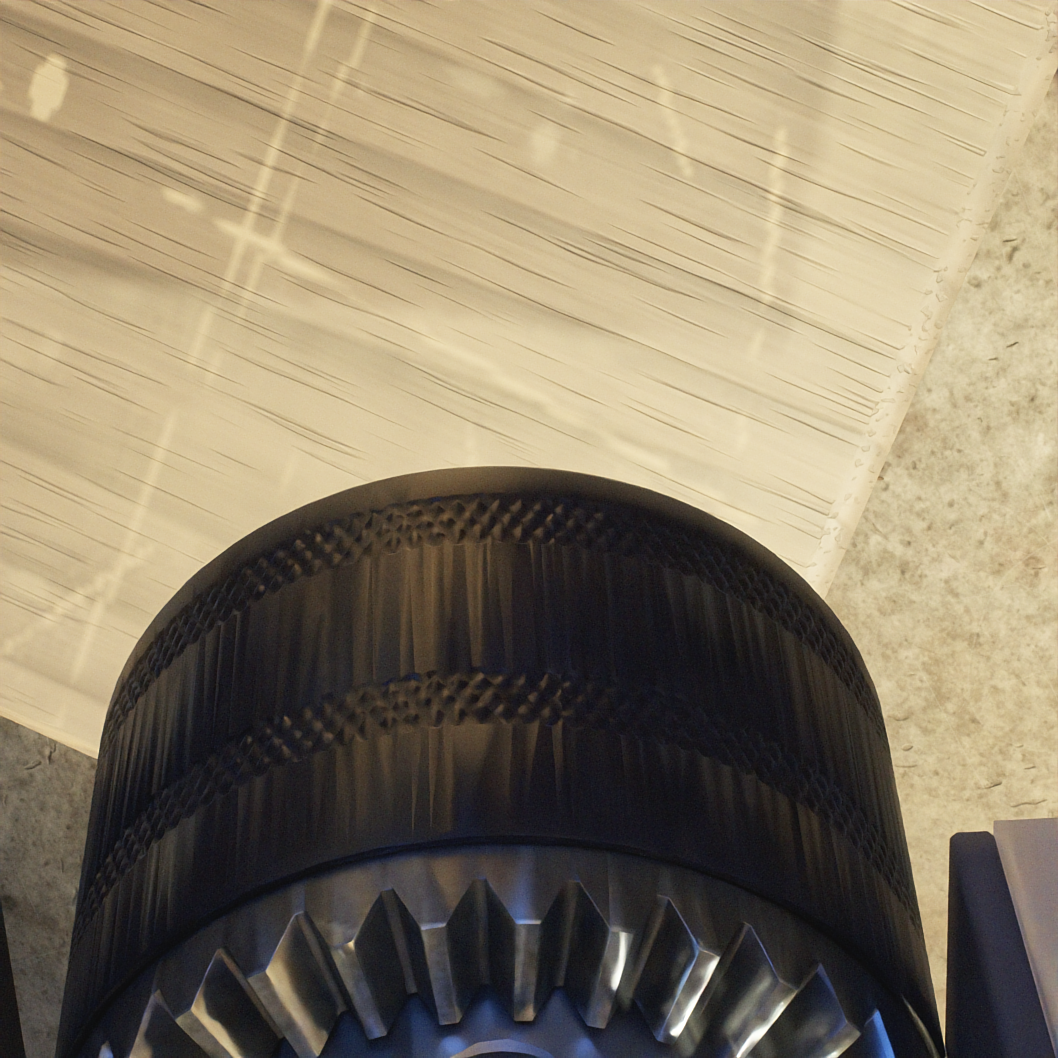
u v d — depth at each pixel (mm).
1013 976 122
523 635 134
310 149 374
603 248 369
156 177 379
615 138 365
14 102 381
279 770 130
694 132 363
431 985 121
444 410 379
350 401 382
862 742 144
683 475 375
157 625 149
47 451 393
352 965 121
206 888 127
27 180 383
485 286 374
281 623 139
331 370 381
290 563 143
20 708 404
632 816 126
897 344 365
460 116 369
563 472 145
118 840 138
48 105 380
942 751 1306
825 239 363
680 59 361
